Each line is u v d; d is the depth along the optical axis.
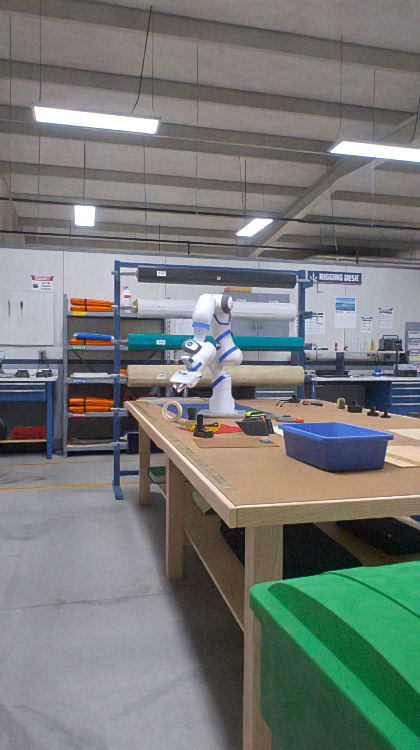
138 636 2.166
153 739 1.584
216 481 1.503
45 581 2.687
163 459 5.896
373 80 6.424
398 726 0.540
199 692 1.808
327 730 0.658
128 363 6.604
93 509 3.954
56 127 8.367
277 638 0.755
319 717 0.676
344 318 7.266
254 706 1.377
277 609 0.788
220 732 1.616
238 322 6.608
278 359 7.064
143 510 3.939
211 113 7.617
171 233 13.357
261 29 5.483
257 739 1.382
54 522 3.639
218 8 5.037
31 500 4.186
